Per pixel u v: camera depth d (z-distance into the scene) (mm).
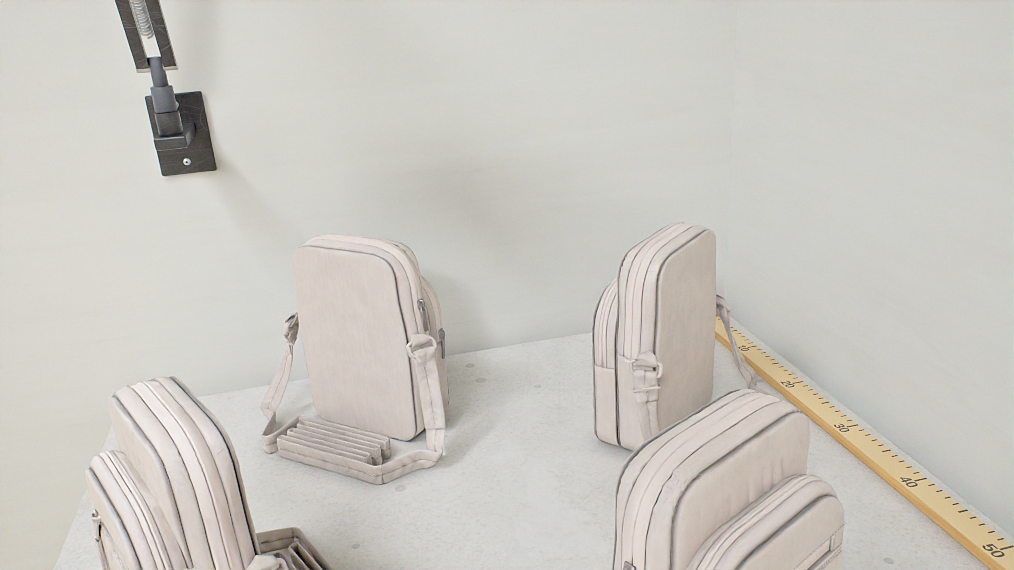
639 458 459
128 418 534
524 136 1019
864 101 816
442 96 978
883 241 819
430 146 995
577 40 993
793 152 951
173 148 844
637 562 450
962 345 734
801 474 498
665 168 1080
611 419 822
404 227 1023
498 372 1017
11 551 1048
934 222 746
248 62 913
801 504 473
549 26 979
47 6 849
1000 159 664
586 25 989
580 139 1038
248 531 524
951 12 691
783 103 956
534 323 1114
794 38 916
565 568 684
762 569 447
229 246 979
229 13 892
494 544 718
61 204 918
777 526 459
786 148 964
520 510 760
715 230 1131
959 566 659
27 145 889
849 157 852
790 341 1017
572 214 1071
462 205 1031
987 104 668
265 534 718
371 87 954
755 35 994
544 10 971
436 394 826
